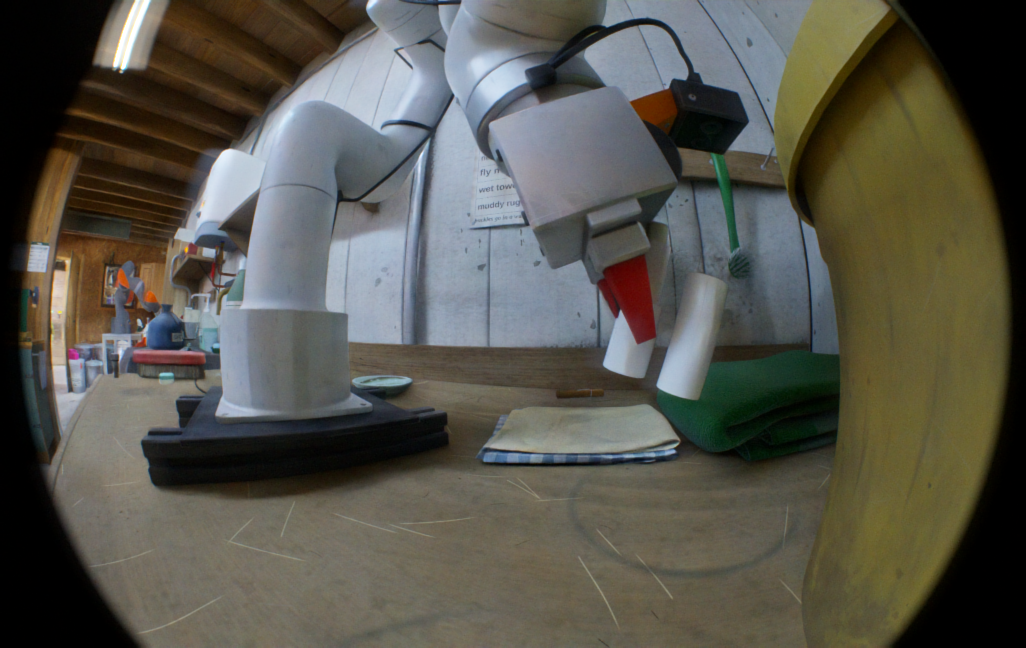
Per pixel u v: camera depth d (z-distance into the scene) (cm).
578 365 50.9
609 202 9.5
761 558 6.8
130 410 11.8
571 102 9.6
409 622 6.1
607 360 13.2
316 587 6.4
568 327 53.8
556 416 31.5
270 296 17.2
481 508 14.9
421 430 23.2
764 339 42.0
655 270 12.3
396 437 21.8
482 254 59.4
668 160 10.9
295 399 16.6
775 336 41.1
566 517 13.9
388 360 63.4
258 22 55.5
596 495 16.1
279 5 47.7
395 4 17.0
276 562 6.8
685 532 10.6
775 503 10.2
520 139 10.0
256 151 109.9
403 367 62.0
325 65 93.1
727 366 30.7
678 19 44.3
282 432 13.7
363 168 25.1
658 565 8.8
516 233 57.3
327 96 86.3
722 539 9.2
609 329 51.6
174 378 29.4
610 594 7.7
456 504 15.2
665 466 18.8
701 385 10.6
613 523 12.8
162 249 264.8
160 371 26.5
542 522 13.5
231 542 6.5
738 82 41.0
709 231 45.9
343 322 21.8
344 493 14.4
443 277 62.0
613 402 40.6
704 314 10.3
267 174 17.3
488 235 59.2
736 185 43.6
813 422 14.7
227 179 81.2
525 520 13.8
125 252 180.2
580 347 53.0
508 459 20.9
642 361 12.4
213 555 5.1
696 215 46.8
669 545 10.0
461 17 9.7
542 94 10.6
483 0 8.1
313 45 91.0
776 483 12.1
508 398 45.2
